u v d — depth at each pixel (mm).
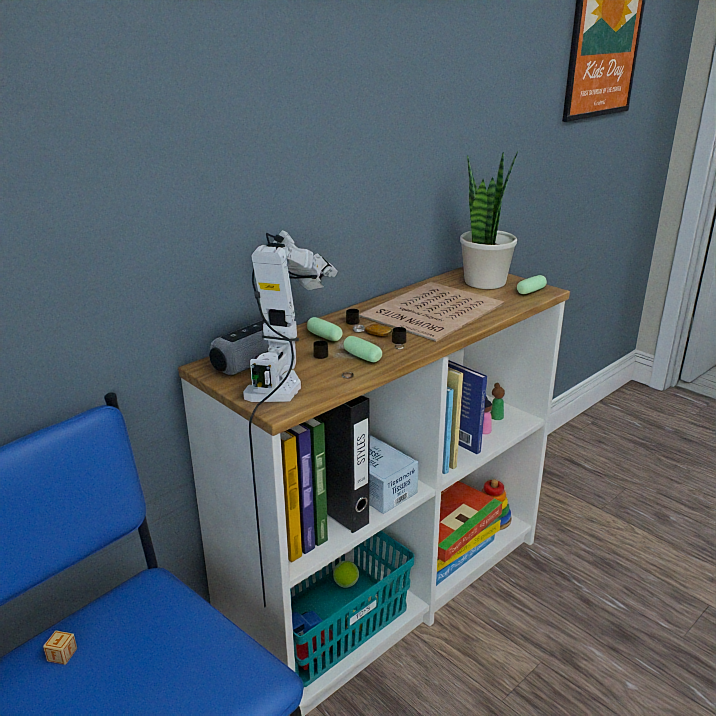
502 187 1667
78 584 1386
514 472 2004
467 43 1657
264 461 1228
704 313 2788
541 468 1937
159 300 1310
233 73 1267
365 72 1474
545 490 2284
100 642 1163
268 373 1192
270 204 1414
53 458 1110
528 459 1951
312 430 1313
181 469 1472
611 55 2075
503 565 1976
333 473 1449
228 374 1317
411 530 1711
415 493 1582
